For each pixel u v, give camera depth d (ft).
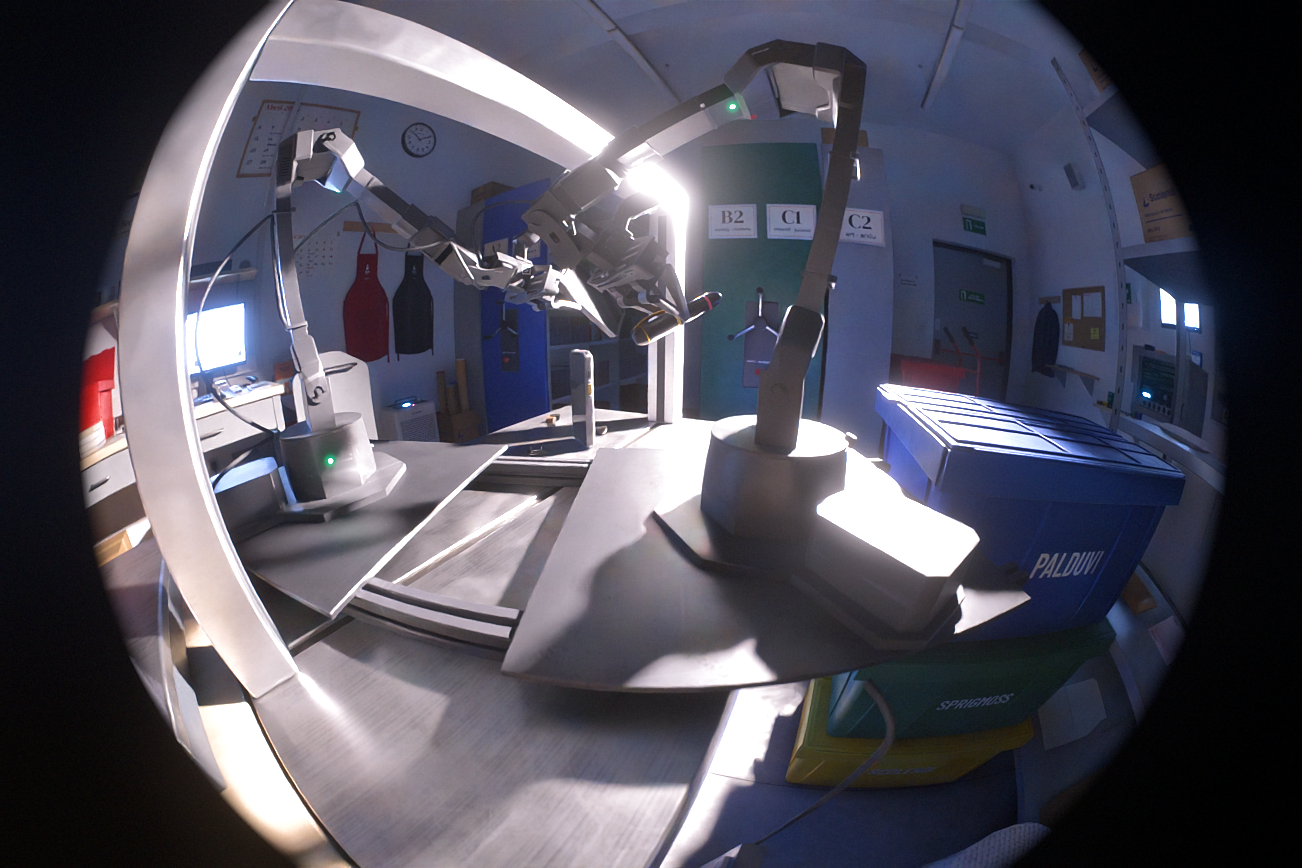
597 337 9.521
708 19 4.162
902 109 6.614
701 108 0.774
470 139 7.216
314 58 0.212
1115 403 1.072
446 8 2.988
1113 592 0.578
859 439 5.498
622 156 0.931
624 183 1.647
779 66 0.624
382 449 1.578
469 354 8.494
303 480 0.907
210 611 0.227
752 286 5.614
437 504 1.094
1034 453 0.769
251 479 0.698
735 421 1.143
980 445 0.875
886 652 0.514
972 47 2.064
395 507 1.037
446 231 1.382
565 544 0.938
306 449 0.898
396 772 0.299
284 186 0.621
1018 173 5.852
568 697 0.577
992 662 0.896
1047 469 0.735
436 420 7.393
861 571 0.632
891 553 0.571
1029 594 0.878
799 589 0.744
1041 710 1.030
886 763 1.246
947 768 1.127
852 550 0.657
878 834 0.972
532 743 0.455
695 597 0.744
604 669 0.544
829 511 0.751
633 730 0.509
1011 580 0.587
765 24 4.058
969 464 0.877
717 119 0.865
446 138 6.515
